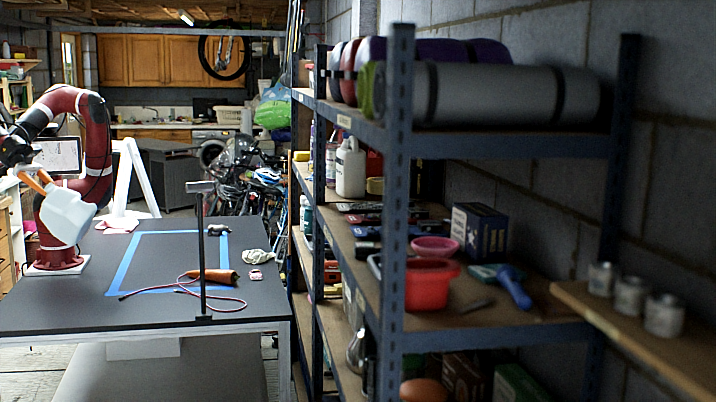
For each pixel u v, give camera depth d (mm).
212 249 2995
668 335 875
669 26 1003
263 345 3890
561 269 1375
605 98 1193
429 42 1417
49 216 2010
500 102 1122
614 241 1154
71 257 2643
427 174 2274
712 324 918
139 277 2573
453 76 1103
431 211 2075
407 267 1239
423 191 2285
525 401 1320
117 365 3085
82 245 3000
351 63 1610
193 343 3362
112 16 8019
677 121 990
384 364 1121
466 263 1523
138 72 8453
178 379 2968
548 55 1416
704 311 935
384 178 1074
